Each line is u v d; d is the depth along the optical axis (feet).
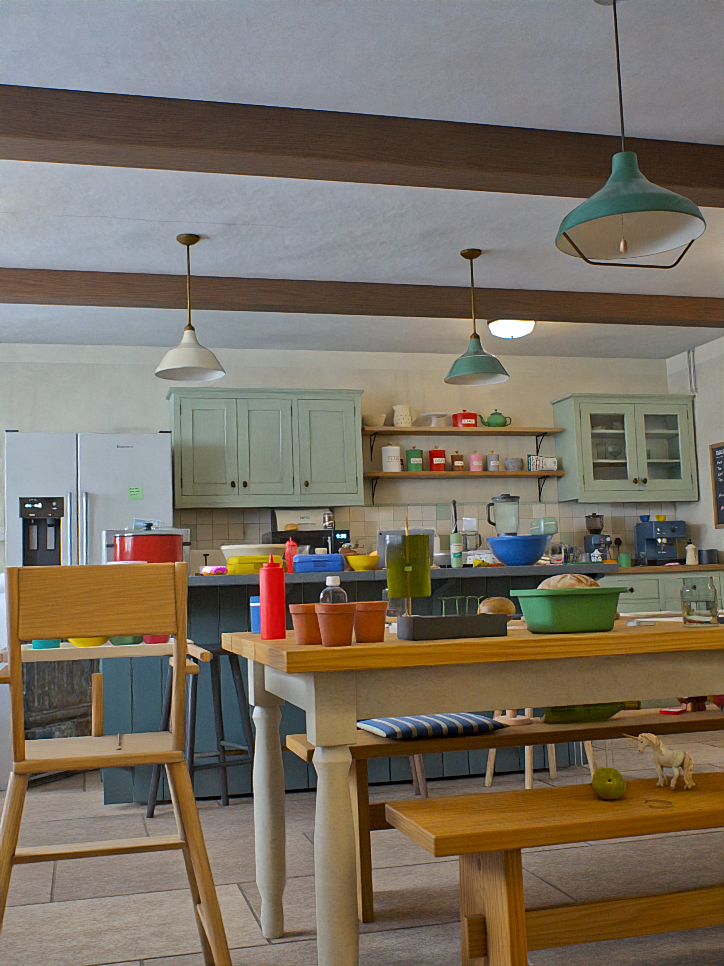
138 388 22.139
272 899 8.480
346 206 14.437
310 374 23.127
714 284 18.957
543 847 11.046
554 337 22.747
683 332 22.651
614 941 8.108
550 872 10.092
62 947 8.395
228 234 15.427
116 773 13.785
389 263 17.092
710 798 6.290
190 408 21.276
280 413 21.747
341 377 23.303
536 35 10.048
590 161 12.276
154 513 19.373
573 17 9.744
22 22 9.499
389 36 9.980
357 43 10.091
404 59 10.428
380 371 23.550
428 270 17.544
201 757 13.851
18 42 9.844
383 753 8.907
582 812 6.042
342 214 14.751
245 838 11.894
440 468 23.058
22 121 10.648
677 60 10.623
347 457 22.007
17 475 18.827
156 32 9.765
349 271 17.446
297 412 21.835
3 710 15.304
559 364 24.698
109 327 20.563
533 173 12.076
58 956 8.188
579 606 6.979
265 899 8.493
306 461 21.774
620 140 12.410
